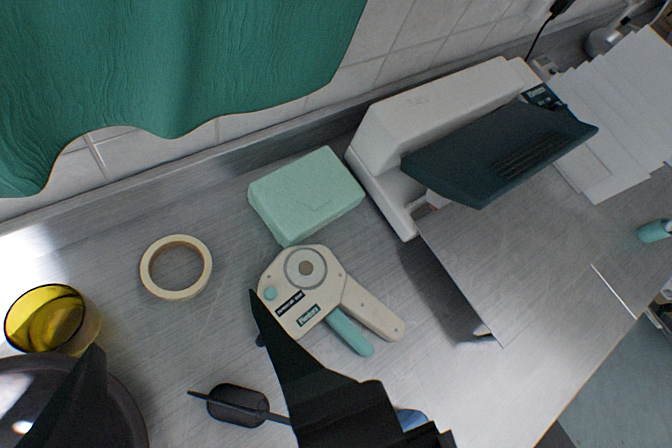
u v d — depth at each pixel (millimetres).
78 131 299
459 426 569
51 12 206
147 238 562
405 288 643
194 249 571
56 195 461
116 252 542
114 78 271
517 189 730
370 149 625
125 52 257
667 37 1344
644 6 1302
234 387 478
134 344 500
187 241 557
